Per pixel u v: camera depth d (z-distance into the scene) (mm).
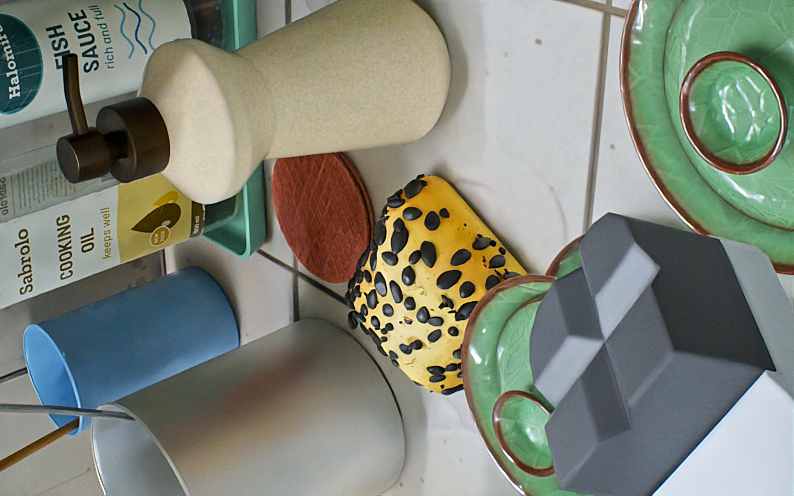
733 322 82
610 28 423
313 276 632
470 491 585
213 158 425
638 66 337
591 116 445
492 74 479
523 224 494
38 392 699
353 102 461
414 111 482
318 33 461
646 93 340
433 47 477
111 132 424
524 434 408
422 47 474
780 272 317
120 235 601
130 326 672
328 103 455
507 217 500
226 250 660
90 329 661
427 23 478
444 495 604
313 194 594
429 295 490
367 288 515
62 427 663
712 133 302
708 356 78
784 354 81
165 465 640
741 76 293
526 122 473
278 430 565
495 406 402
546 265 491
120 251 607
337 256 596
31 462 752
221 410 559
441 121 512
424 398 590
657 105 341
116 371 659
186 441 541
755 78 290
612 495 89
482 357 440
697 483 85
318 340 613
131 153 415
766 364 80
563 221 475
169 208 617
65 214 569
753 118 295
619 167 442
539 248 491
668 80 333
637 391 80
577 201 465
